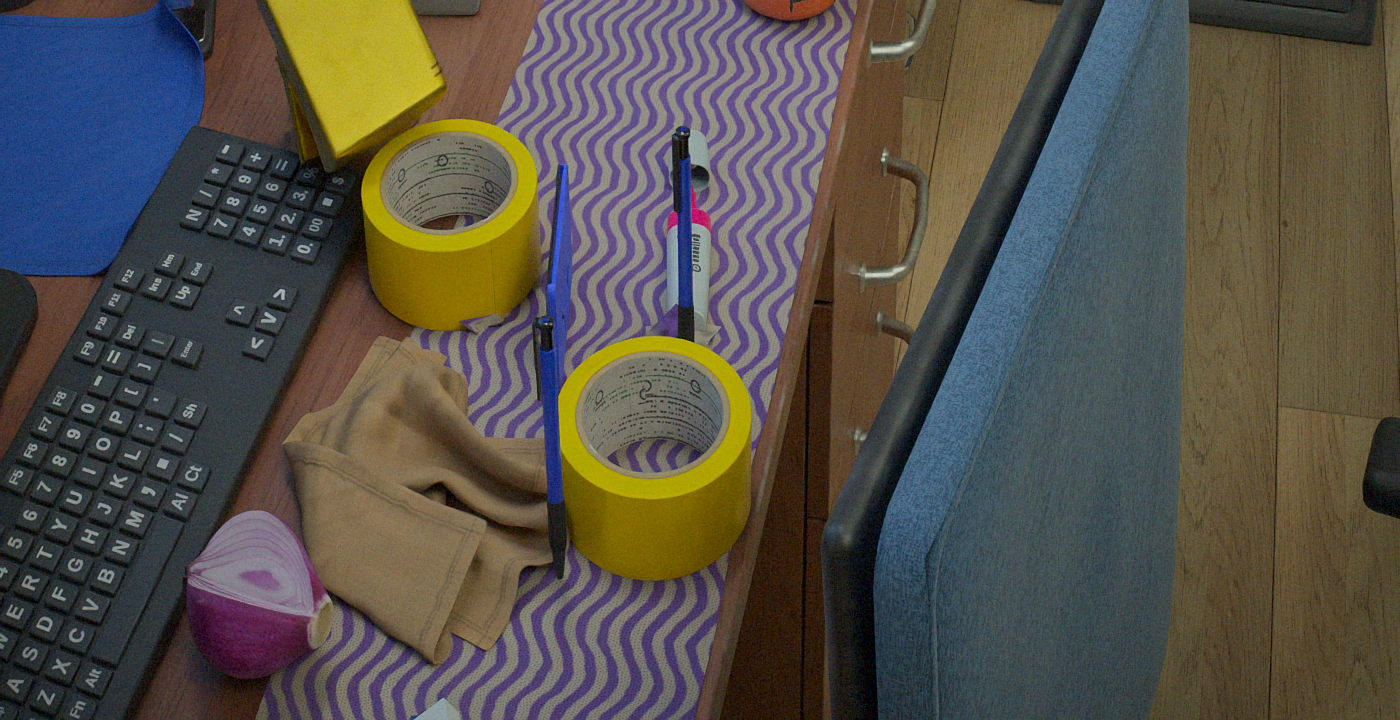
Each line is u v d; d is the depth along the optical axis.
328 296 1.377
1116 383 1.151
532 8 1.598
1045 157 1.061
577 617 1.195
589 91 1.525
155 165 1.482
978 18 2.933
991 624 0.962
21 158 1.491
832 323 1.692
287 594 1.149
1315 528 2.268
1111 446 1.159
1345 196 2.647
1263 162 2.700
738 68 1.539
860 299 1.862
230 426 1.287
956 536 0.913
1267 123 2.754
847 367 1.810
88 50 1.577
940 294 1.026
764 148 1.476
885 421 0.968
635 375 1.268
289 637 1.134
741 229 1.419
